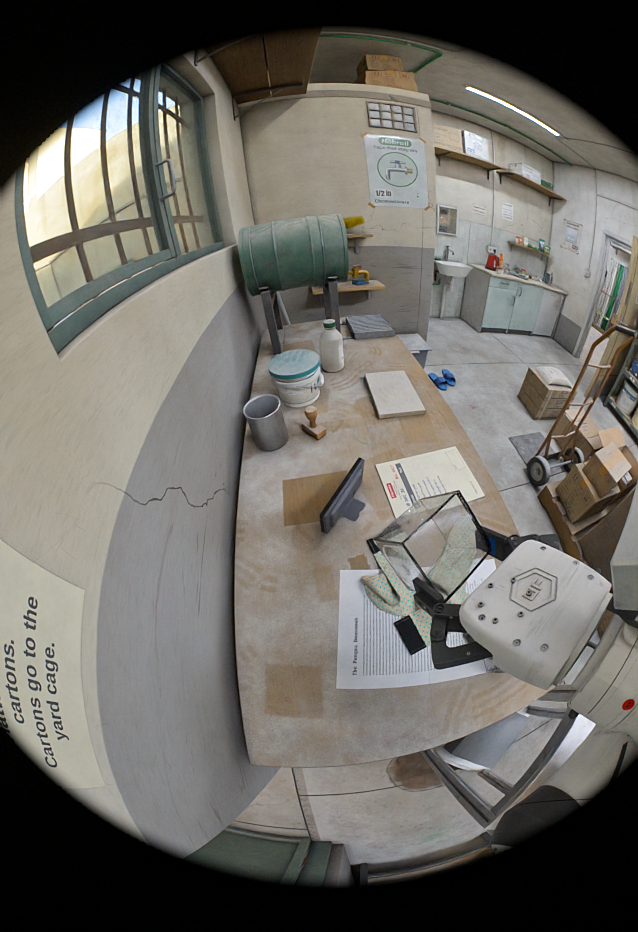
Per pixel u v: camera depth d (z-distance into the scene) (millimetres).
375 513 515
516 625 123
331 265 744
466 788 206
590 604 98
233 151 582
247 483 586
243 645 362
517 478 1502
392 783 505
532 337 2943
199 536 391
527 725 551
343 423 687
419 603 214
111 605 165
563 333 2711
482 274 2433
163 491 312
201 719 207
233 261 744
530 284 2324
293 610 404
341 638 368
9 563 66
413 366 847
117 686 120
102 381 203
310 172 951
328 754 231
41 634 71
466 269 2395
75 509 153
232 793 138
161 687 177
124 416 243
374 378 785
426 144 766
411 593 404
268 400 626
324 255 708
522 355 2560
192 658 260
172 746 129
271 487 574
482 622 141
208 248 614
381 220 1242
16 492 88
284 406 753
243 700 296
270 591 427
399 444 626
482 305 2670
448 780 285
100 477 195
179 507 347
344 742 246
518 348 2678
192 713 198
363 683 314
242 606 409
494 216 2049
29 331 92
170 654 221
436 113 941
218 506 494
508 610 137
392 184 1036
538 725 523
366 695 300
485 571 410
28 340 93
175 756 120
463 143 1148
